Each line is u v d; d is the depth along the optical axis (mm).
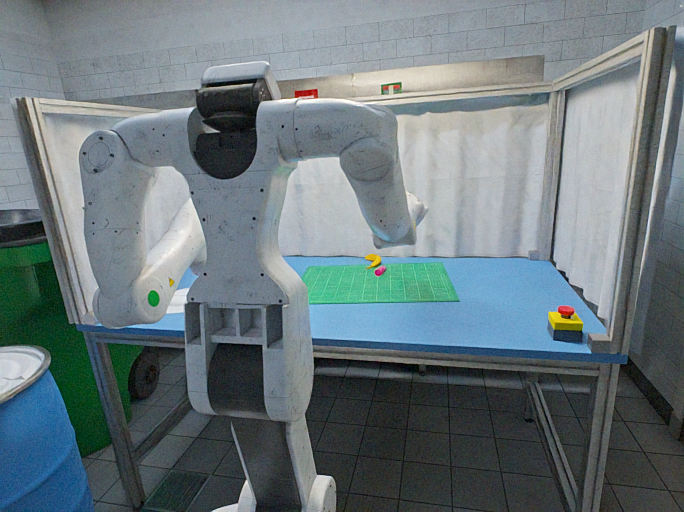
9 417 1084
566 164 1584
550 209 1660
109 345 1935
